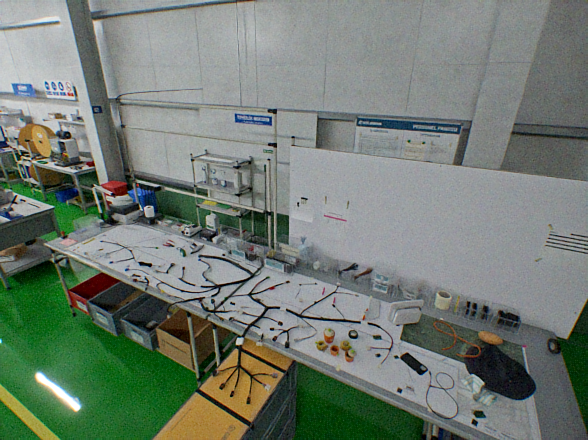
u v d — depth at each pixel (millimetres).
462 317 2241
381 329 2130
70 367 2911
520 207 1971
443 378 1789
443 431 1949
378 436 2372
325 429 2416
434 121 3230
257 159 4478
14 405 2576
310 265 2838
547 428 1540
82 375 2835
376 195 2398
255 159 4495
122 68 5386
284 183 4400
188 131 5166
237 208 4706
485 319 2224
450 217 2195
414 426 2441
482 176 2012
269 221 2987
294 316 2239
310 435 2376
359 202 2487
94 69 5419
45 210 4106
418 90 3357
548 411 1618
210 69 4532
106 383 2763
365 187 2418
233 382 1866
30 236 4062
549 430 1531
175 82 4931
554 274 2012
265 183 4438
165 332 2711
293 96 4065
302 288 2532
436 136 3272
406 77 3368
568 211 1861
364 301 2392
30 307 3650
